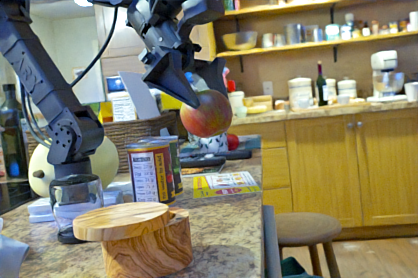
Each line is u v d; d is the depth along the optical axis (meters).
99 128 0.817
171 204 0.806
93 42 7.092
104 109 1.403
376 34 3.459
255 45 3.792
